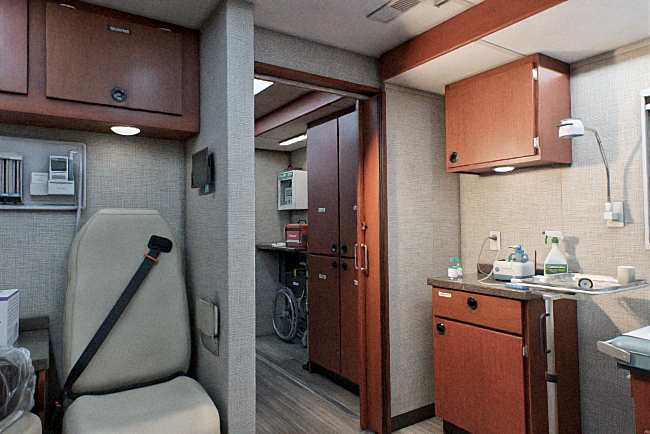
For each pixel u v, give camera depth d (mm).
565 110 2202
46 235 1970
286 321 4718
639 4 1645
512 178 2509
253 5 1884
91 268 1907
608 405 2078
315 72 2271
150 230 2068
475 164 2371
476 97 2346
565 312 2136
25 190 1917
